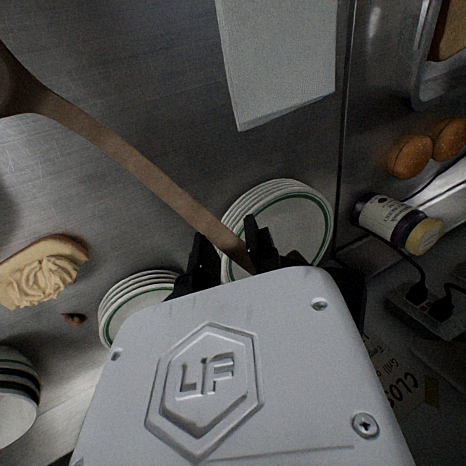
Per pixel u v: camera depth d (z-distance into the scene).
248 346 0.083
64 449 0.460
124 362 0.098
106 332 0.419
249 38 0.343
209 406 0.073
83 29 0.276
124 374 0.094
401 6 0.426
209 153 0.404
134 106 0.329
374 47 0.440
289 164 0.482
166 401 0.079
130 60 0.305
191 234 0.463
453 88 0.487
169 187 0.167
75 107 0.145
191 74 0.340
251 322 0.090
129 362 0.097
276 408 0.066
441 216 0.742
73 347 0.471
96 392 0.094
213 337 0.092
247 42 0.344
